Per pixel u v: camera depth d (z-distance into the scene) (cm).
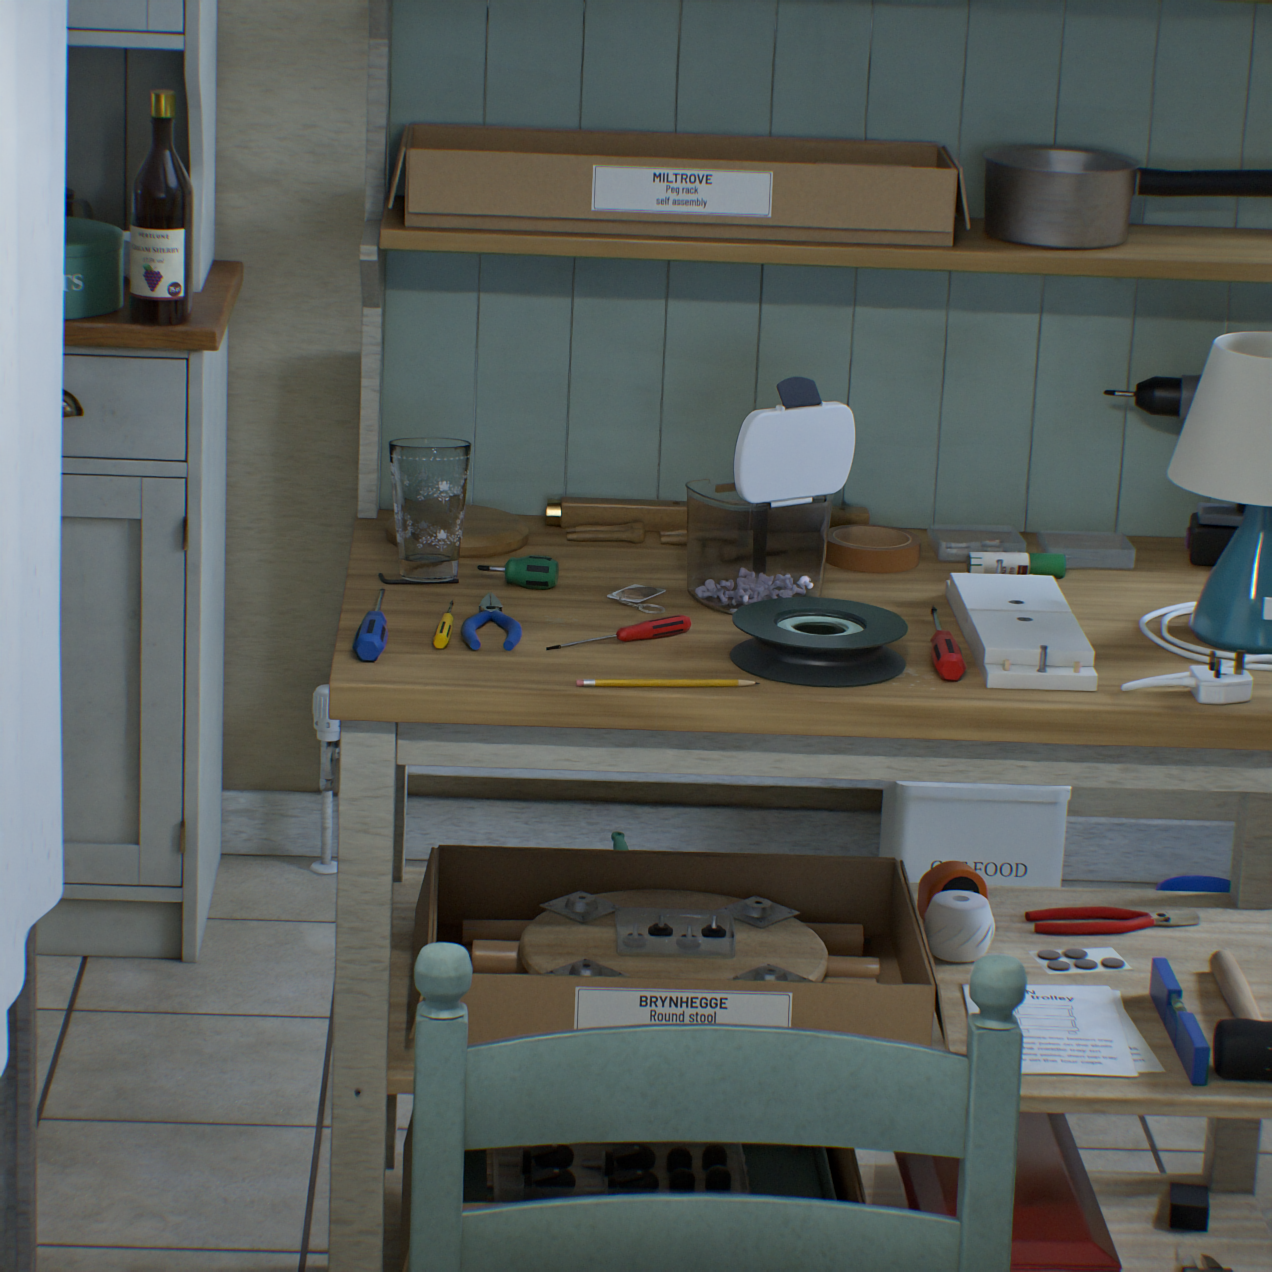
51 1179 429.8
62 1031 471.0
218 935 503.9
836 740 337.1
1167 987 364.8
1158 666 346.9
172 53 498.8
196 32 472.5
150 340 467.1
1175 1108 349.1
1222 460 345.8
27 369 263.6
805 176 361.2
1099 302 383.4
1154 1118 459.9
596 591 362.4
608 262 380.7
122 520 477.1
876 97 376.6
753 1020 349.7
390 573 365.3
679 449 386.6
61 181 279.1
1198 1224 397.8
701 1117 266.8
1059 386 385.8
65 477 474.5
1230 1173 406.7
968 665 344.6
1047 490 389.0
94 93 500.0
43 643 274.0
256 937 503.8
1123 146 378.8
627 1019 349.1
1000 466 388.1
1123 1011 368.4
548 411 385.0
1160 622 360.8
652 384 384.5
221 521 511.4
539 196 360.4
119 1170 432.8
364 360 379.3
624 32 374.0
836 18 374.2
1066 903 396.9
